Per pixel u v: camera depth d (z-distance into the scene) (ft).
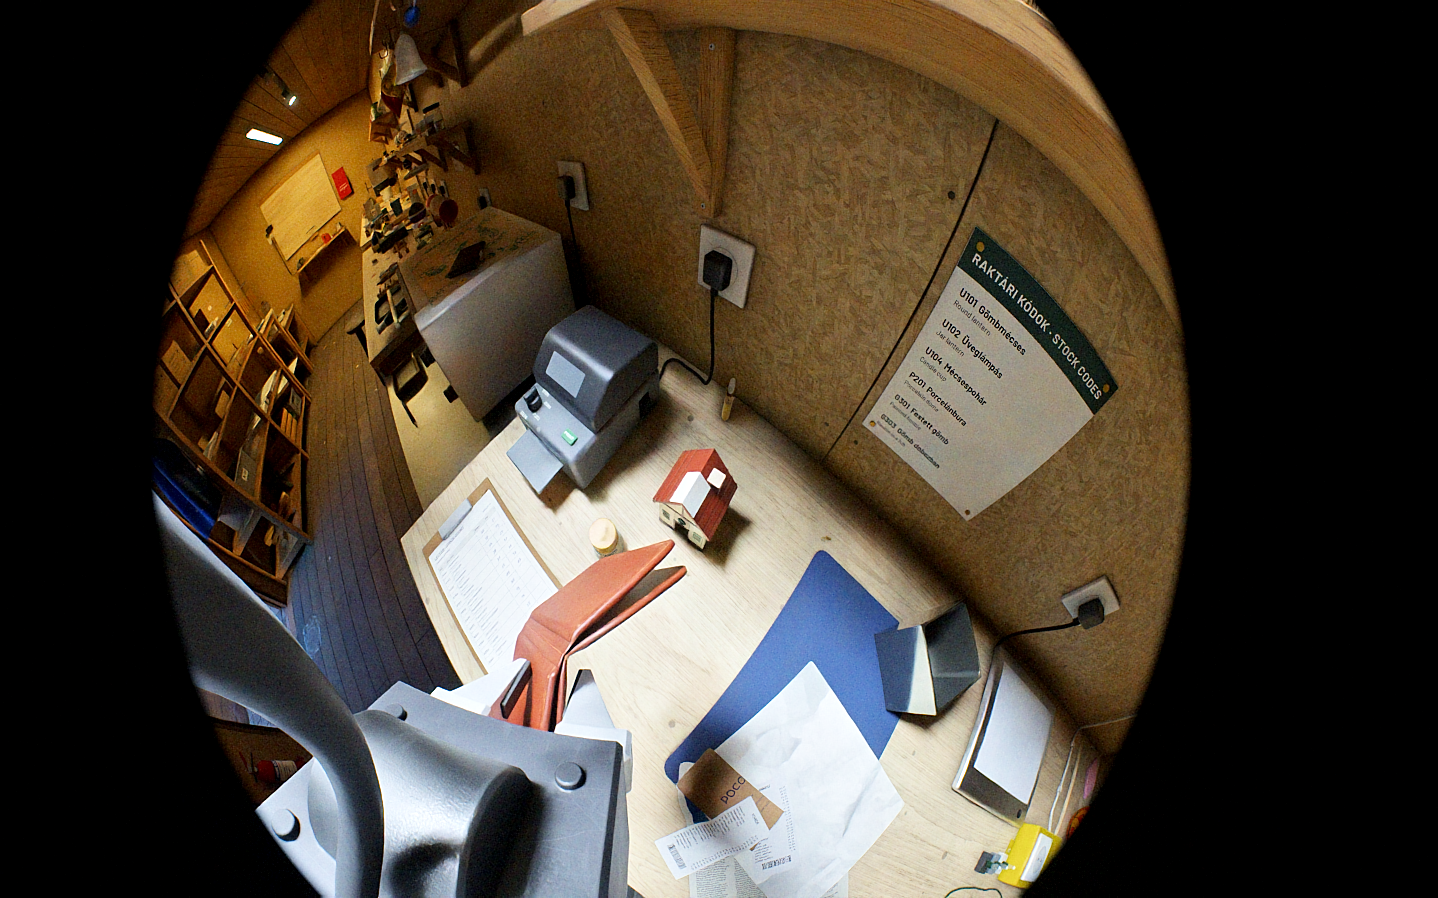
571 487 1.458
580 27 0.484
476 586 1.184
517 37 0.950
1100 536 0.371
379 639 3.156
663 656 1.103
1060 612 0.587
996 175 0.354
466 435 1.990
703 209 1.076
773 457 1.550
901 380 0.944
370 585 3.562
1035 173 0.256
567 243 2.031
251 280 3.450
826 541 1.328
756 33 0.536
